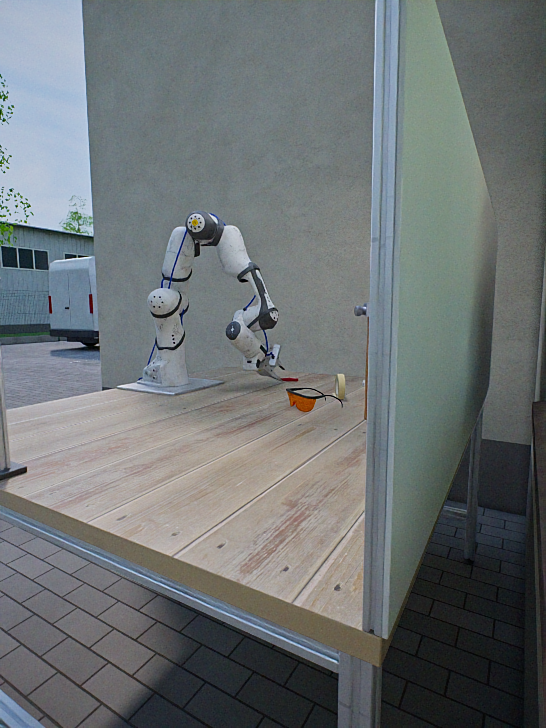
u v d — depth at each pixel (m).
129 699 1.152
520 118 1.990
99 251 3.645
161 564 0.546
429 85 0.413
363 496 0.704
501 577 1.671
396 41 0.335
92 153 3.557
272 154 2.686
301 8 2.482
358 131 2.390
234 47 2.743
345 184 2.463
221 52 2.798
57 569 1.738
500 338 2.136
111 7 3.266
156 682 1.206
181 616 1.469
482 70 2.047
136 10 3.138
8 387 5.920
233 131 2.817
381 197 0.358
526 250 2.037
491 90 2.038
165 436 1.046
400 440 0.392
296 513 0.647
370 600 0.403
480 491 2.264
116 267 3.555
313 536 0.580
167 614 1.479
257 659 1.285
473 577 1.673
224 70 2.801
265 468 0.831
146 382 1.717
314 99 2.503
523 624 1.419
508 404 2.150
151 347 3.442
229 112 2.817
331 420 1.189
